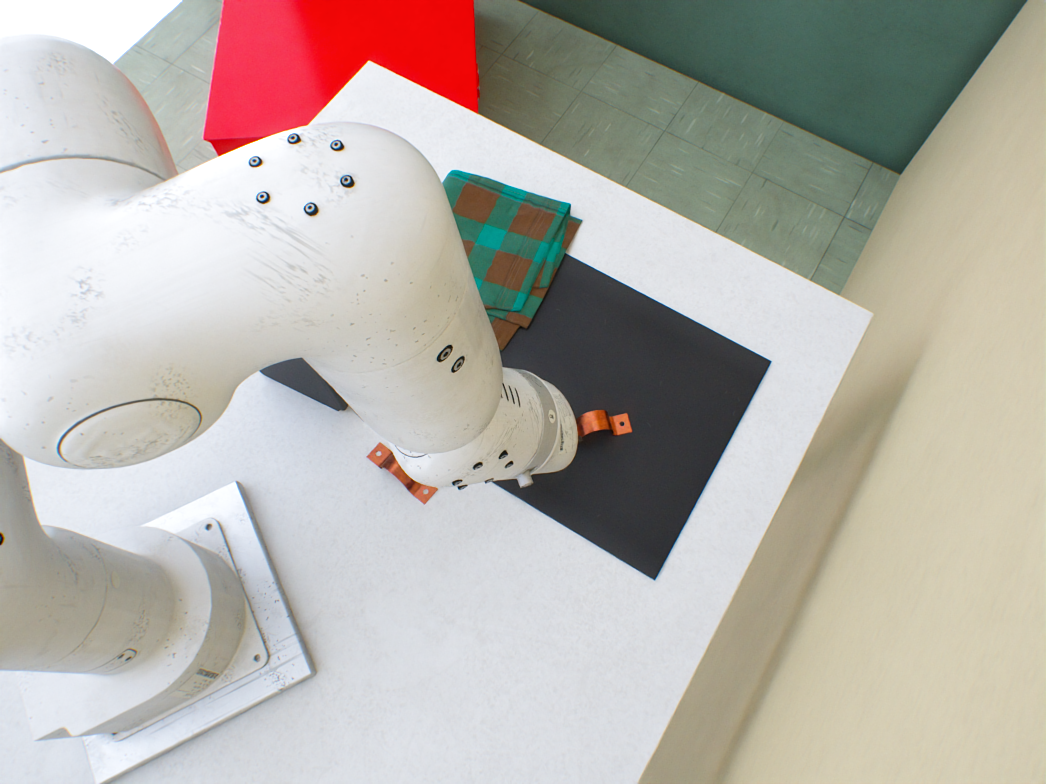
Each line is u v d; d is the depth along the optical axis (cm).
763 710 57.2
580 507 62.2
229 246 21.2
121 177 23.9
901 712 36.9
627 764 55.0
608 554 61.0
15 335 20.7
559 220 72.3
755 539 61.5
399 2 138.7
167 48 183.1
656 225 73.3
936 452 52.2
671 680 57.3
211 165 22.6
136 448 23.5
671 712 56.4
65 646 39.2
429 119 78.3
